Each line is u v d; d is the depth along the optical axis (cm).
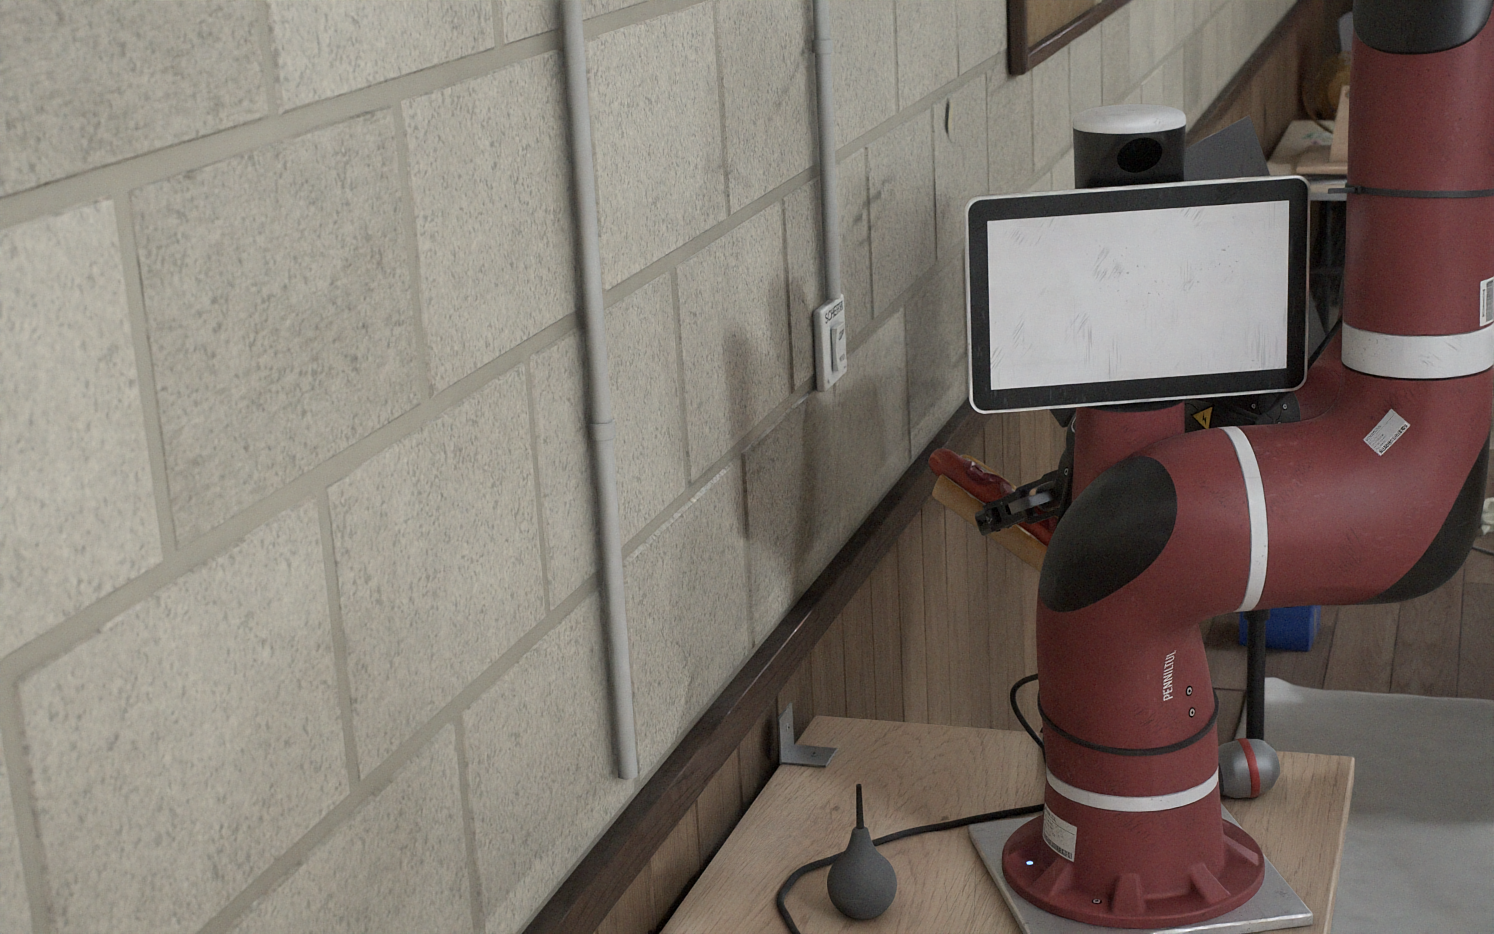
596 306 163.7
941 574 276.2
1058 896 177.7
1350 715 396.3
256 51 120.8
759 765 208.7
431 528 143.4
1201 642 176.0
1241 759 195.2
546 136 158.0
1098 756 174.6
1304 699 403.5
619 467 174.0
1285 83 691.8
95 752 109.3
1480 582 457.2
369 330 134.4
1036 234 165.4
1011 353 167.8
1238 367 169.4
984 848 188.5
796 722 219.6
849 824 196.8
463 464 147.5
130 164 110.5
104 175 108.4
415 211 139.5
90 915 109.4
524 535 157.3
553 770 164.1
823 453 227.7
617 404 173.1
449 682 146.9
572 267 163.5
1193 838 176.7
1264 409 175.4
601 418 166.1
